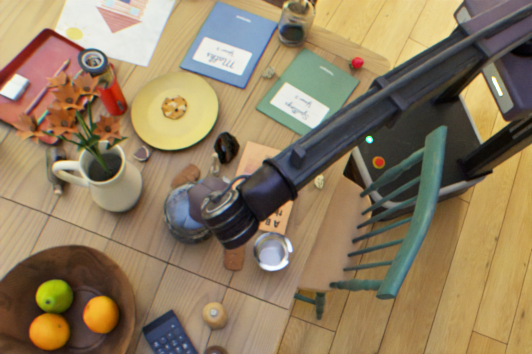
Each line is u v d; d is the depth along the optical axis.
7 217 0.782
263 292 1.029
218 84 1.011
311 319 1.801
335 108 1.140
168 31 0.957
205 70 0.992
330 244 1.416
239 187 0.661
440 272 2.069
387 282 1.054
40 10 0.838
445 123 1.866
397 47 2.086
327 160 0.723
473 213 2.175
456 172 1.865
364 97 0.761
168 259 0.936
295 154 0.662
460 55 0.849
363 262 1.918
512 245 2.254
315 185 1.107
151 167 0.929
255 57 1.052
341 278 1.414
